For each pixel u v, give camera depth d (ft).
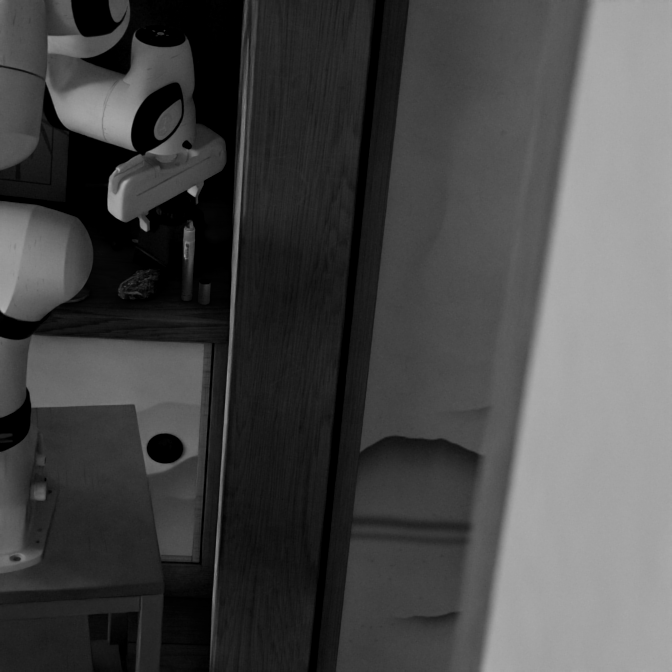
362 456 7.396
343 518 7.548
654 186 0.807
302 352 6.984
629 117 0.863
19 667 7.587
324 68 6.386
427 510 7.550
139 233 8.802
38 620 7.852
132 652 8.957
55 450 7.354
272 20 6.288
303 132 6.509
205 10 9.517
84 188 9.513
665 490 0.761
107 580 6.660
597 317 0.907
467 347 7.148
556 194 1.025
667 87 0.795
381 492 7.493
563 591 0.956
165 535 9.165
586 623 0.898
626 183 0.861
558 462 0.985
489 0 6.413
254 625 7.668
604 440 0.878
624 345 0.847
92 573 6.688
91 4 6.642
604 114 0.917
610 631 0.847
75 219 6.450
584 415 0.925
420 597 7.786
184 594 9.346
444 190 6.788
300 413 7.129
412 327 7.090
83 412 7.613
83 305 8.473
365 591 7.756
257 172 6.582
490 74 6.557
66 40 7.300
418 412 7.297
